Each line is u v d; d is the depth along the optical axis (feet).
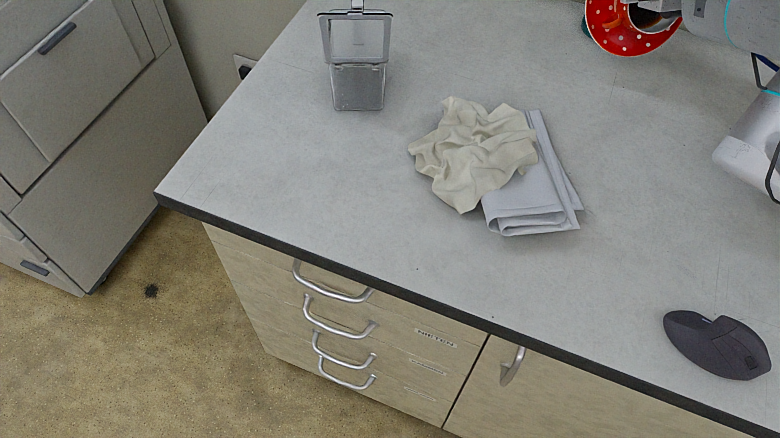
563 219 2.252
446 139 2.562
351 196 2.536
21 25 3.478
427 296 2.274
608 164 2.682
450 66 3.030
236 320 5.231
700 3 2.027
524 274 2.340
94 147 4.443
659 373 2.123
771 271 2.382
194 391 4.860
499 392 3.236
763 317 2.263
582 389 2.731
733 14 1.890
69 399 4.793
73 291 4.825
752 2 1.812
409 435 4.709
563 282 2.325
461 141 2.546
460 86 2.947
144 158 5.083
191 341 5.107
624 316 2.248
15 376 4.887
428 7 3.306
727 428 2.448
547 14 3.301
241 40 4.952
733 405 2.064
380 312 2.970
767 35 1.784
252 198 2.514
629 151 2.731
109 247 5.046
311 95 2.880
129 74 4.464
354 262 2.349
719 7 1.942
